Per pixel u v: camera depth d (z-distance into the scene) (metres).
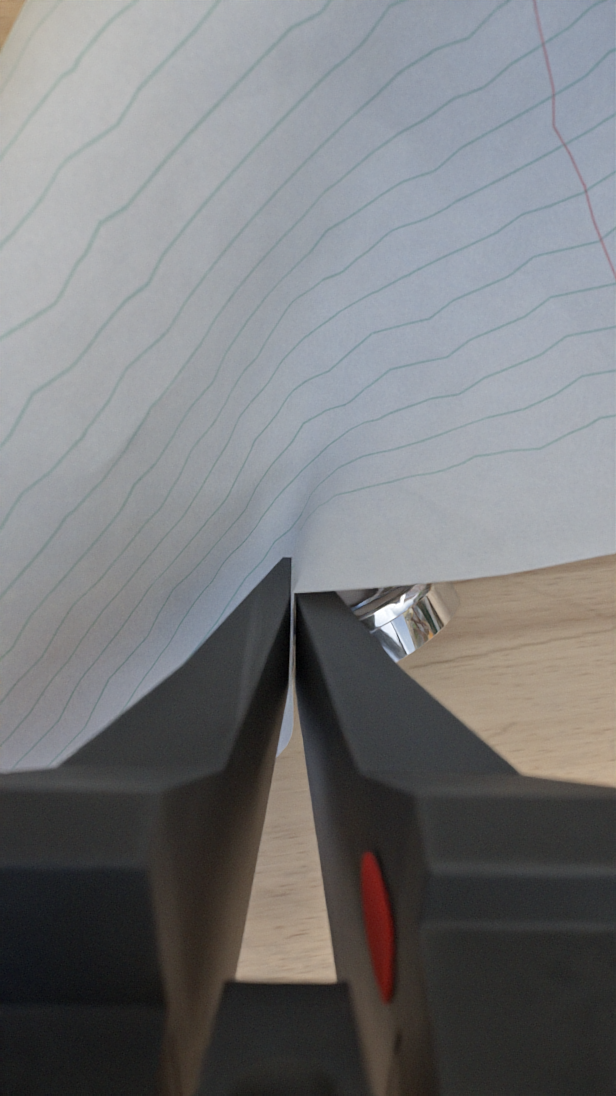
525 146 0.111
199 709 0.082
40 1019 0.055
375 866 0.065
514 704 0.185
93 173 0.082
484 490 0.113
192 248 0.092
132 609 0.123
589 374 0.115
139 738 0.077
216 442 0.117
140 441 0.101
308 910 0.178
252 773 0.091
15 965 0.053
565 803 0.051
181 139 0.086
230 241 0.097
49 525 0.096
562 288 0.117
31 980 0.054
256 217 0.098
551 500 0.109
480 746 0.077
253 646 0.095
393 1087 0.060
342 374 0.127
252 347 0.114
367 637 0.098
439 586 0.150
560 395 0.116
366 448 0.125
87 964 0.053
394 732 0.079
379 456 0.123
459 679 0.184
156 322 0.093
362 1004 0.077
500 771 0.073
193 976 0.068
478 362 0.121
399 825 0.057
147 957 0.052
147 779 0.060
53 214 0.081
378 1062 0.070
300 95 0.093
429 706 0.083
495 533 0.108
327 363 0.126
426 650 0.184
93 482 0.098
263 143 0.093
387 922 0.062
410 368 0.124
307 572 0.112
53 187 0.081
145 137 0.084
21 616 0.102
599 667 0.187
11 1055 0.053
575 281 0.116
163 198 0.087
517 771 0.073
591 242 0.115
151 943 0.051
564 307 0.117
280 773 0.180
